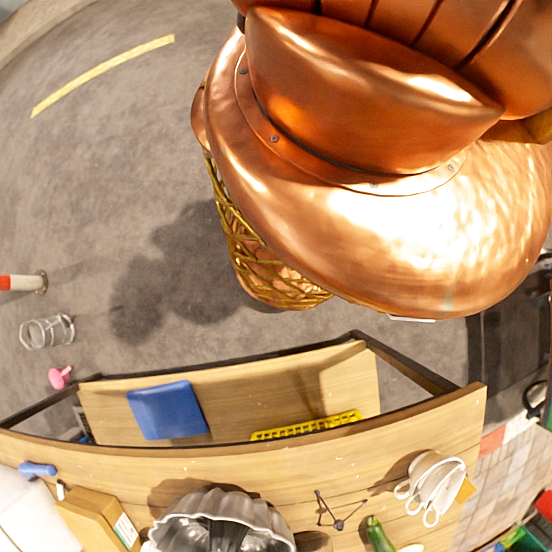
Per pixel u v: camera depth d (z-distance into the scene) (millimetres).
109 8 1044
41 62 1088
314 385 925
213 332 1130
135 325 1142
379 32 55
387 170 116
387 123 79
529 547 769
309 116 95
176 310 1131
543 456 1100
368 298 150
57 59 1084
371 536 315
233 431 944
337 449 342
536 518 1130
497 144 124
